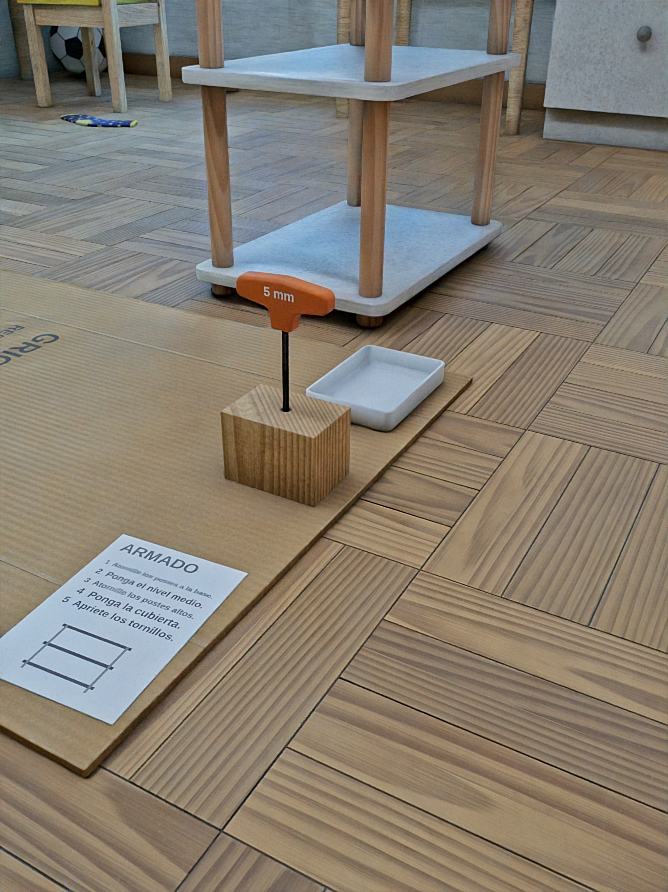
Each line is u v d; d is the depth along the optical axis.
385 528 0.650
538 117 2.377
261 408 0.670
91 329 0.969
